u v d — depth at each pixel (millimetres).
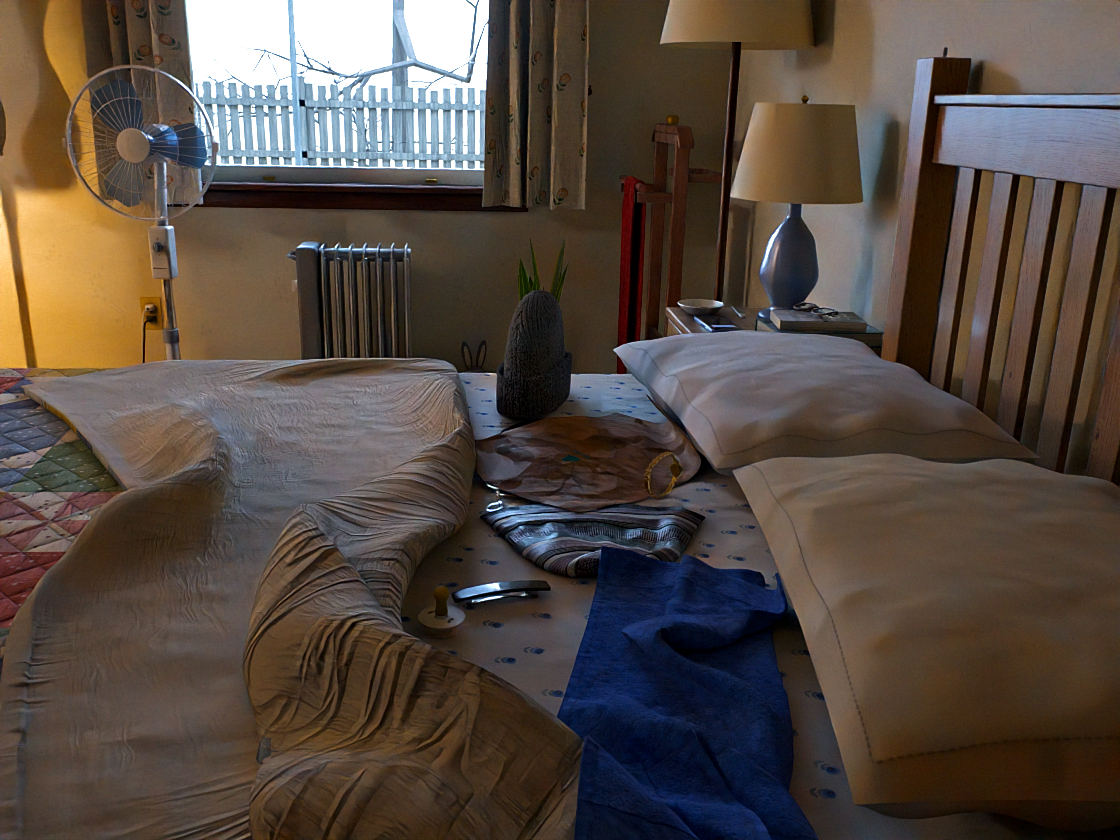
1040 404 1611
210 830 680
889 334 1968
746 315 2389
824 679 789
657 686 881
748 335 1707
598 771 667
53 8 3224
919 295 1906
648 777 752
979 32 1797
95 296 3509
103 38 3197
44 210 3408
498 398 1623
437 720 711
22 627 920
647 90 3459
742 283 3345
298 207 3462
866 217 2307
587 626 989
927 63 1801
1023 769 669
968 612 787
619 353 1802
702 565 1074
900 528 940
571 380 1855
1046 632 761
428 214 3522
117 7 3137
